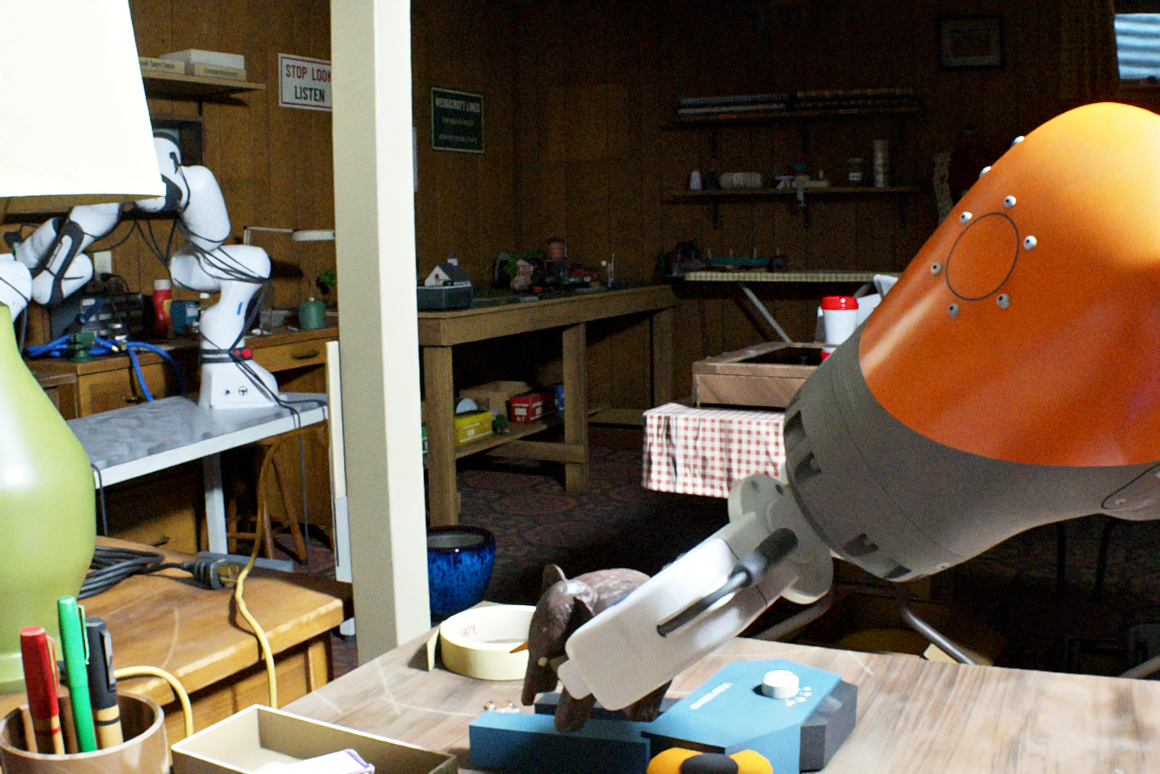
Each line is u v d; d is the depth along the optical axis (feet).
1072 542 12.154
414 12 16.236
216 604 3.411
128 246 11.799
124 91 2.644
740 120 16.704
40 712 1.607
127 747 1.560
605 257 18.428
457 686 2.612
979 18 15.259
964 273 1.303
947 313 1.312
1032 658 8.872
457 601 10.235
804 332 17.078
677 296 17.806
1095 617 9.710
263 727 2.247
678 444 6.388
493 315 12.998
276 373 12.748
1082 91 14.621
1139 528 12.541
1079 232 1.188
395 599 3.356
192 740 2.085
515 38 18.690
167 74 11.120
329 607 3.415
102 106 2.543
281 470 11.942
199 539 10.593
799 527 1.672
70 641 1.555
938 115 15.763
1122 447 1.237
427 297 12.448
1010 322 1.238
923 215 16.048
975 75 15.443
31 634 1.597
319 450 12.589
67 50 2.455
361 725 2.392
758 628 9.970
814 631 8.179
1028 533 12.627
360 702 2.517
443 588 10.152
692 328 17.894
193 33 12.428
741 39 16.953
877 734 2.277
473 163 17.831
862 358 1.430
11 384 2.710
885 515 1.405
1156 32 15.896
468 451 14.772
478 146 17.928
